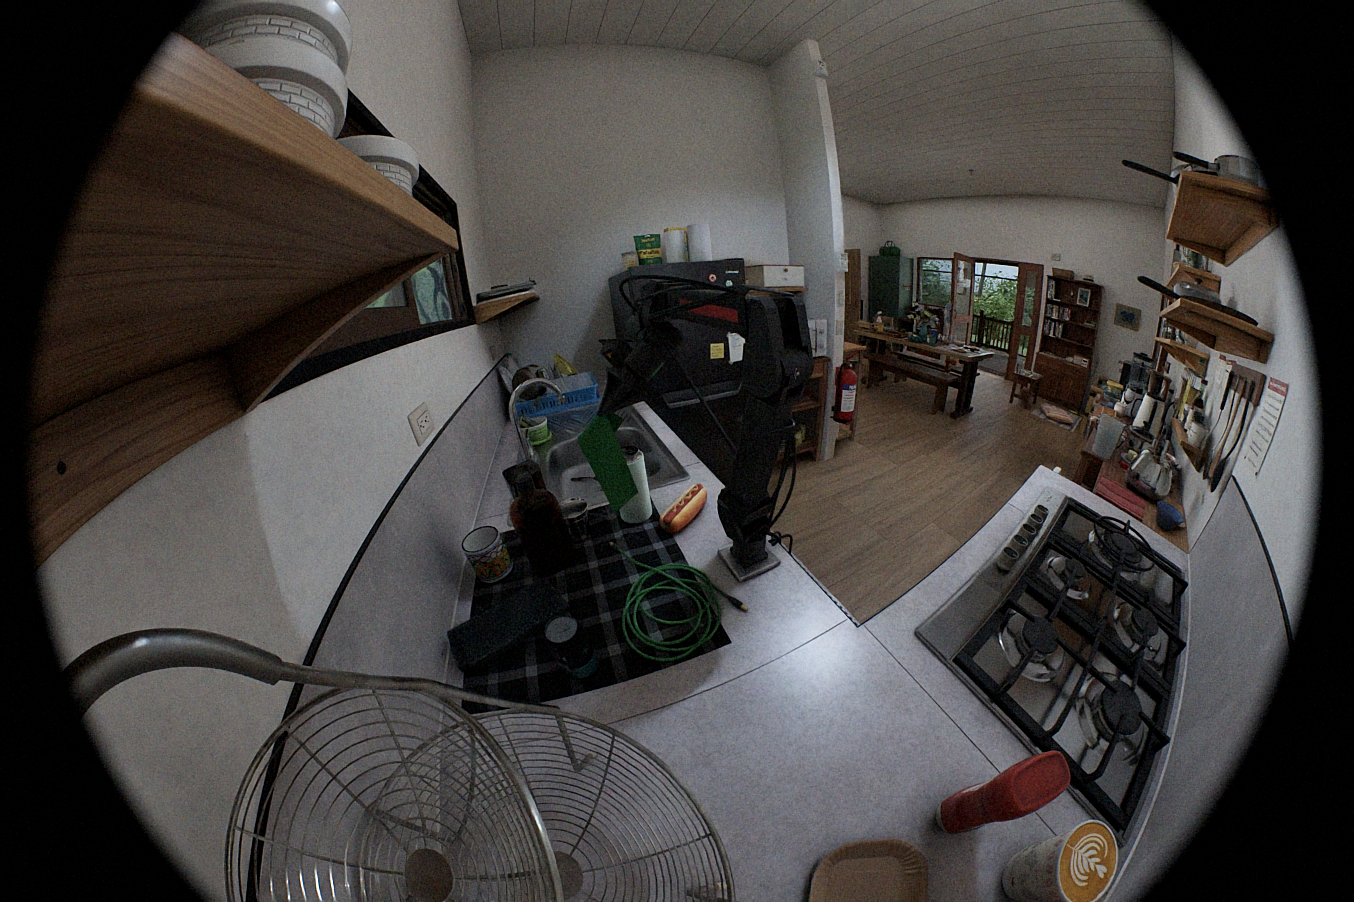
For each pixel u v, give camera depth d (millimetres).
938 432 2760
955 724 258
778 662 417
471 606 544
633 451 733
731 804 250
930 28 664
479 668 426
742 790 264
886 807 201
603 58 1258
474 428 995
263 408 193
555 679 418
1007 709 232
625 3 849
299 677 59
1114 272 1726
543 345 1989
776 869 171
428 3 317
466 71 942
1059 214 2190
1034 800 75
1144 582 236
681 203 1886
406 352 588
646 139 1623
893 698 323
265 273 77
